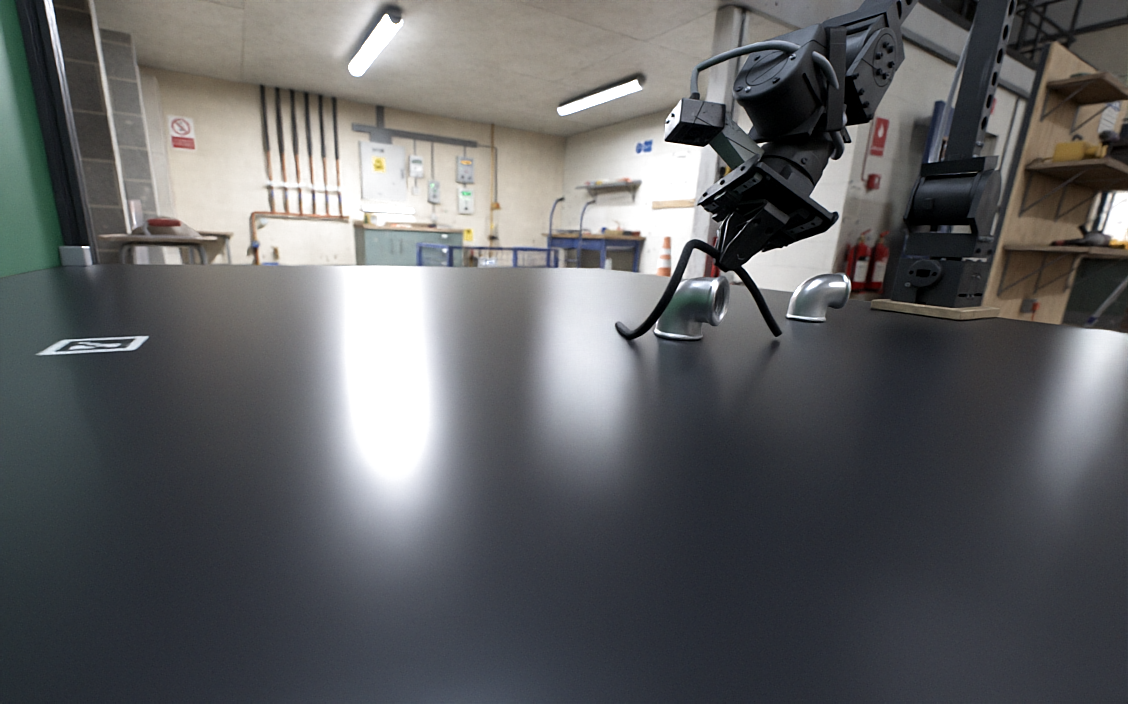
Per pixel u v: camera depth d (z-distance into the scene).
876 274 4.080
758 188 0.434
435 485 0.176
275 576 0.126
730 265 0.458
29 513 0.149
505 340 0.427
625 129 5.876
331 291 0.716
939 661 0.109
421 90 4.945
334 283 0.825
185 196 4.939
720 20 2.984
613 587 0.128
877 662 0.108
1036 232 2.940
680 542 0.148
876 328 0.582
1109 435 0.255
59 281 0.701
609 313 0.613
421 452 0.202
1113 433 0.258
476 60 4.042
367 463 0.190
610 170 6.179
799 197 0.413
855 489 0.186
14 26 0.840
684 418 0.254
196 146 4.891
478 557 0.137
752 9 2.922
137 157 3.583
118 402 0.243
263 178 5.237
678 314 0.454
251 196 5.221
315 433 0.216
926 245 0.721
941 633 0.117
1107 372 0.401
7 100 0.790
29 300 0.530
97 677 0.096
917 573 0.138
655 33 3.382
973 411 0.285
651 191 5.610
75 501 0.156
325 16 3.323
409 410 0.249
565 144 6.946
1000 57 0.647
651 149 5.541
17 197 0.791
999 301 2.898
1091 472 0.209
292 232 5.494
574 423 0.241
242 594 0.120
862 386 0.328
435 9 3.157
